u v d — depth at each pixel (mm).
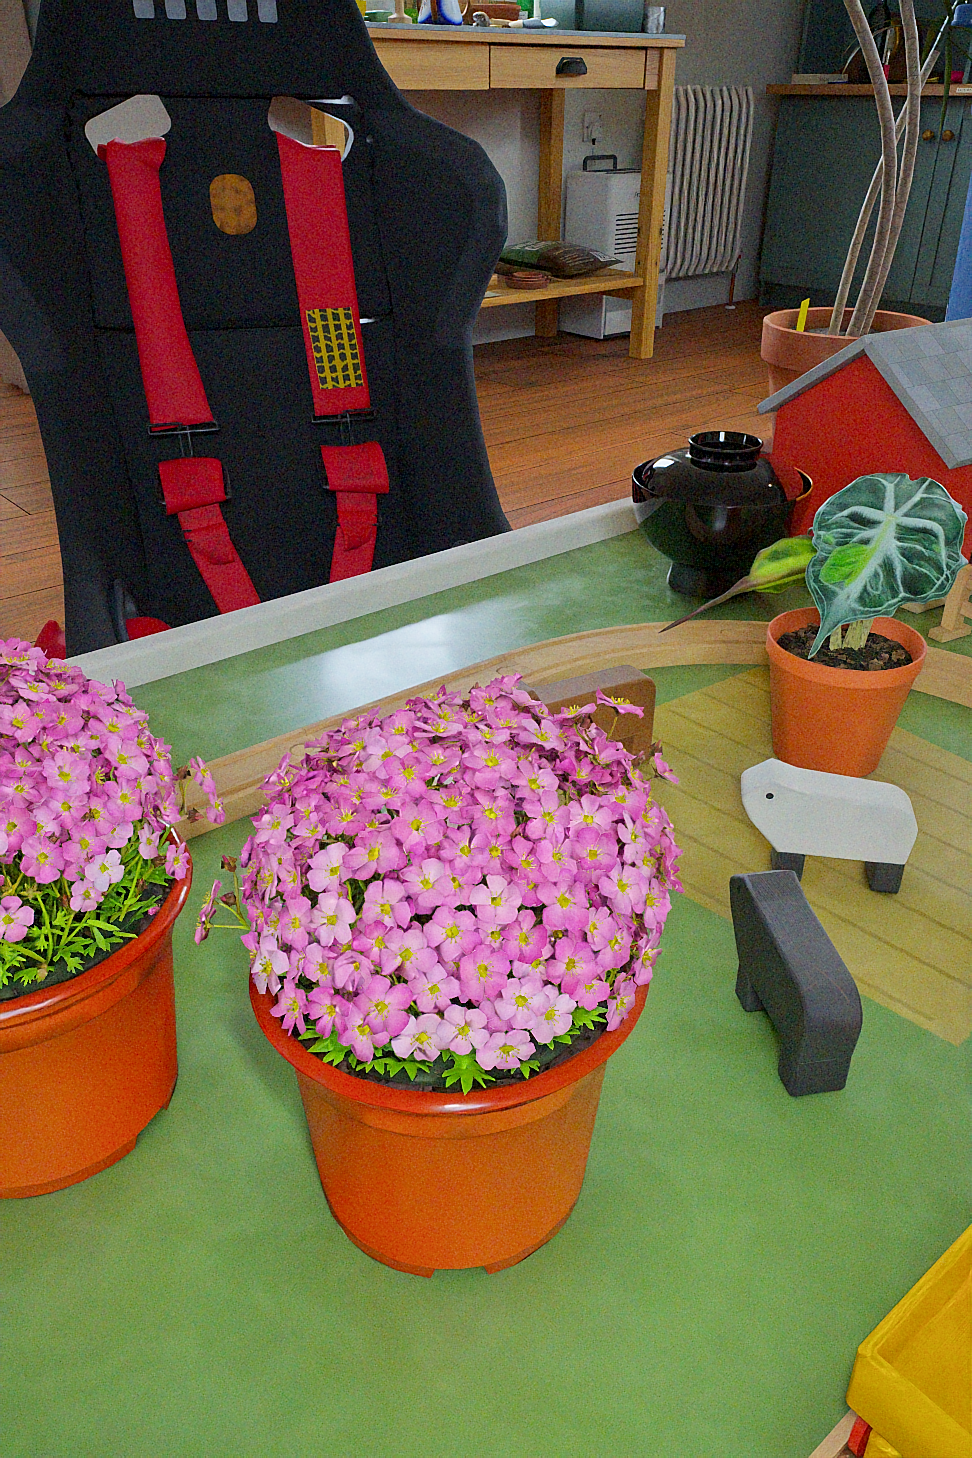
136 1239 360
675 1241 360
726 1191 376
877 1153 391
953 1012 450
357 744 306
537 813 283
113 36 1306
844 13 4103
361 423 1480
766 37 4115
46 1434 309
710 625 745
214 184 1367
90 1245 358
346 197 1420
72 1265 352
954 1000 456
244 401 1425
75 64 1297
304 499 1471
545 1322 337
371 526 1447
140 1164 384
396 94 1387
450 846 277
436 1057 283
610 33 3003
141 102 2830
